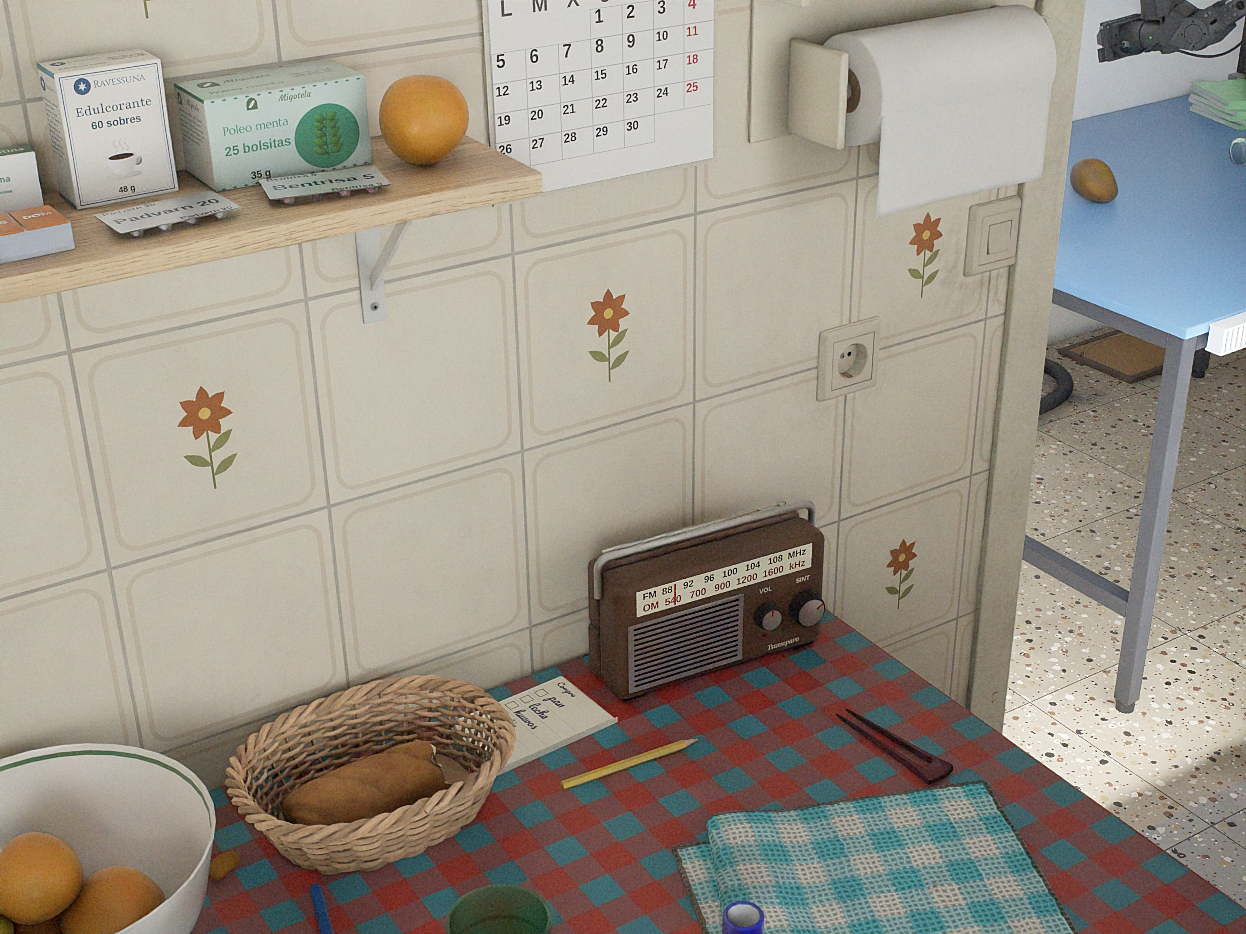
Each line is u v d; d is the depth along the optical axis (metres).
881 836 1.448
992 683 2.118
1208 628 3.108
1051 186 1.817
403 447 1.505
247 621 1.487
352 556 1.522
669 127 1.518
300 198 1.222
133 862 1.387
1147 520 2.701
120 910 1.283
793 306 1.696
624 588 1.575
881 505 1.888
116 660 1.431
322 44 1.315
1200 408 3.964
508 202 1.458
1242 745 2.786
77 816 1.397
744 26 1.528
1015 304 1.860
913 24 1.547
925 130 1.543
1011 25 1.578
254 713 1.531
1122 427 3.877
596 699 1.630
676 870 1.417
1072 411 3.958
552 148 1.459
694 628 1.629
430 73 1.375
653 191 1.545
